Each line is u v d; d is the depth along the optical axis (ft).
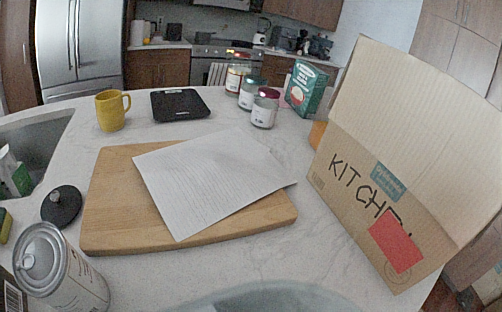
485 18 1.696
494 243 2.135
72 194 0.846
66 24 2.773
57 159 1.043
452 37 2.803
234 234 0.949
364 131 0.945
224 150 1.428
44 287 0.254
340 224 1.184
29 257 0.285
